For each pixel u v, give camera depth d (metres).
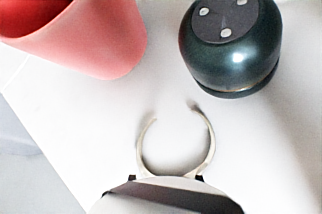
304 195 0.141
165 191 0.072
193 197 0.062
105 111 0.221
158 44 0.221
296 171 0.147
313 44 0.166
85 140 0.220
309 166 0.145
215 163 0.167
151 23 0.233
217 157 0.168
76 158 0.217
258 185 0.153
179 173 0.175
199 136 0.178
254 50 0.120
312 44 0.166
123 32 0.178
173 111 0.193
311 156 0.146
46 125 0.246
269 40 0.120
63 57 0.168
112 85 0.228
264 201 0.148
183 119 0.187
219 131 0.173
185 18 0.139
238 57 0.122
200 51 0.129
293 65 0.167
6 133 1.066
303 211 0.139
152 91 0.207
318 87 0.156
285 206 0.143
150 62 0.218
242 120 0.169
